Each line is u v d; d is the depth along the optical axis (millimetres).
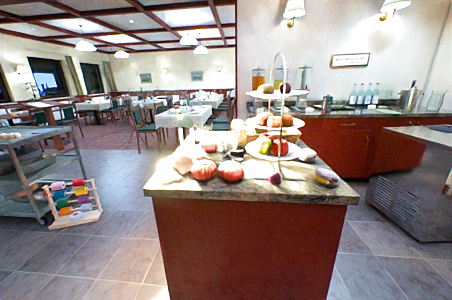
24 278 1226
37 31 5203
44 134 1657
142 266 1278
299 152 765
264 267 769
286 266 754
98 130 5128
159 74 8910
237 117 2683
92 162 3024
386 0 1959
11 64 5076
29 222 1732
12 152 1423
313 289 778
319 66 2354
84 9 3807
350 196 601
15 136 1542
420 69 2242
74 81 6776
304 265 741
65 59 6662
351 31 2197
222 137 1165
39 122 3506
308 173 749
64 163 1848
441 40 2112
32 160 1781
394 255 1293
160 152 3342
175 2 3625
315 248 708
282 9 2204
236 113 2651
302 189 643
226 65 8443
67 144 3998
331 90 2428
